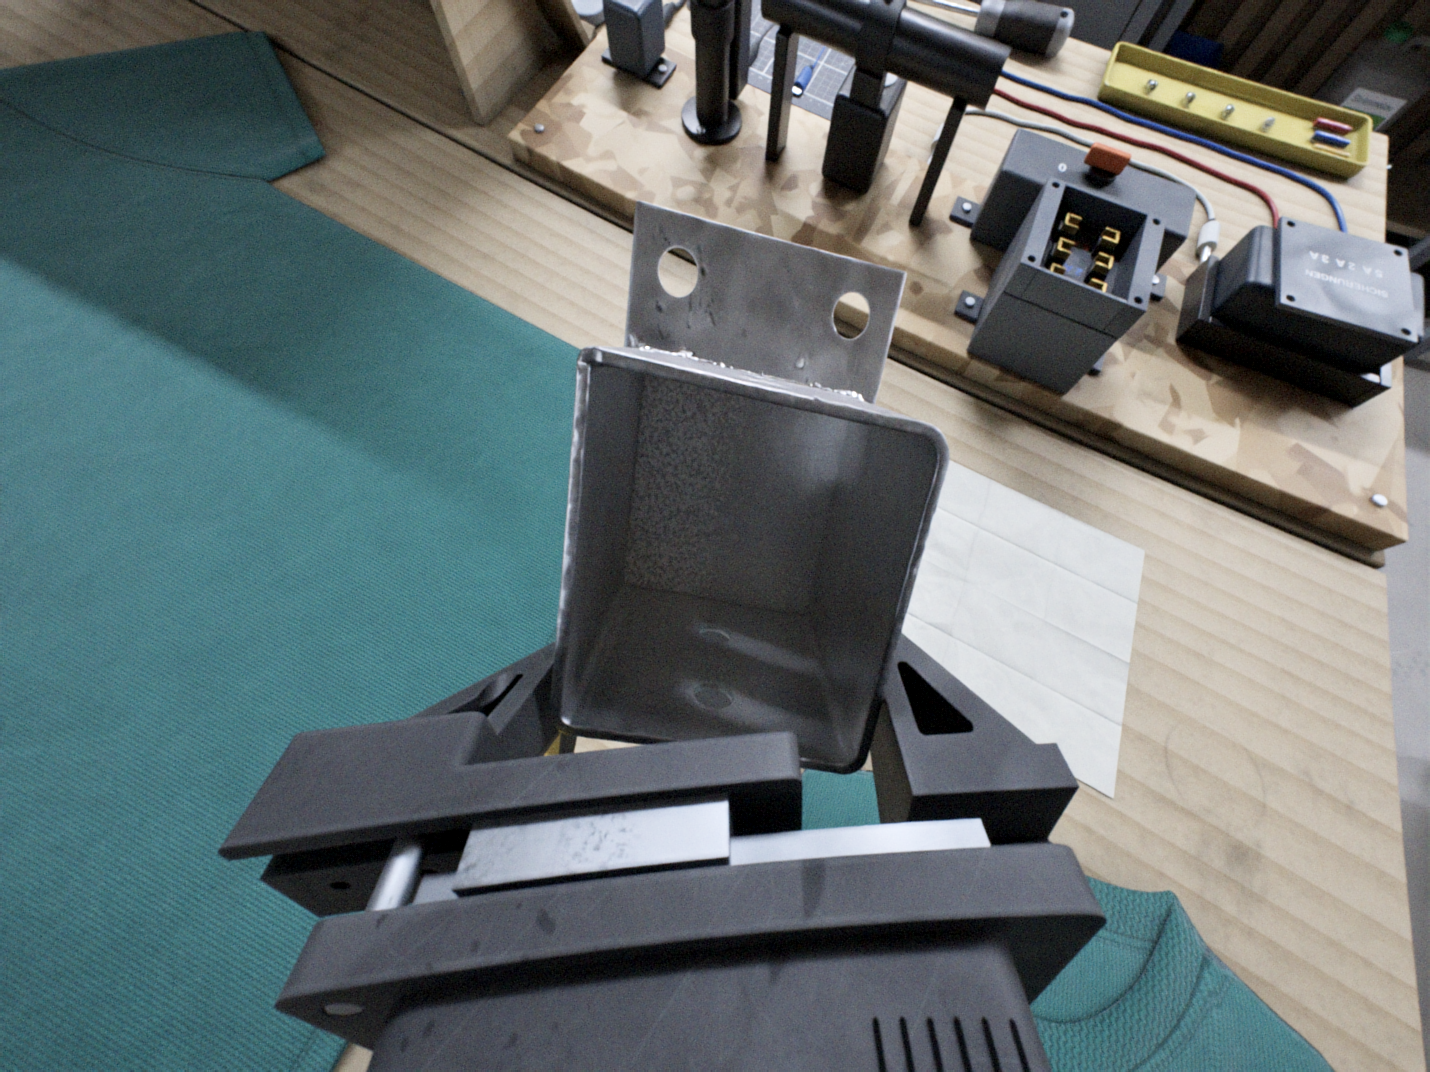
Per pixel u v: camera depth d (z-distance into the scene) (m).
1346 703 0.368
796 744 0.084
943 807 0.104
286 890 0.089
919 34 0.385
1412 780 1.234
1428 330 1.613
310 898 0.091
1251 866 0.327
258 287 0.415
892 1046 0.061
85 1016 0.264
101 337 0.389
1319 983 0.310
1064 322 0.379
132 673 0.314
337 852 0.087
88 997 0.266
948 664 0.354
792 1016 0.064
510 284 0.443
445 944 0.068
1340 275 0.409
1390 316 0.396
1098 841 0.324
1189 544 0.403
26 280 0.400
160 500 0.351
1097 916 0.066
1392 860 0.336
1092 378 0.431
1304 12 1.680
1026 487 0.411
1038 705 0.350
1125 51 0.609
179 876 0.283
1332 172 0.563
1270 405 0.432
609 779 0.081
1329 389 0.433
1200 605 0.386
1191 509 0.414
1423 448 1.568
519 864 0.076
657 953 0.068
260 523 0.350
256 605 0.332
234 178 0.450
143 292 0.404
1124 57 0.612
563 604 0.106
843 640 0.143
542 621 0.339
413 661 0.326
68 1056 0.259
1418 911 1.142
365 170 0.473
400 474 0.369
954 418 0.430
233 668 0.318
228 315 0.404
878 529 0.128
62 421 0.365
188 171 0.448
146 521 0.345
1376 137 0.592
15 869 0.281
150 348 0.389
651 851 0.076
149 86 0.476
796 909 0.067
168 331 0.395
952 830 0.080
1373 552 0.412
